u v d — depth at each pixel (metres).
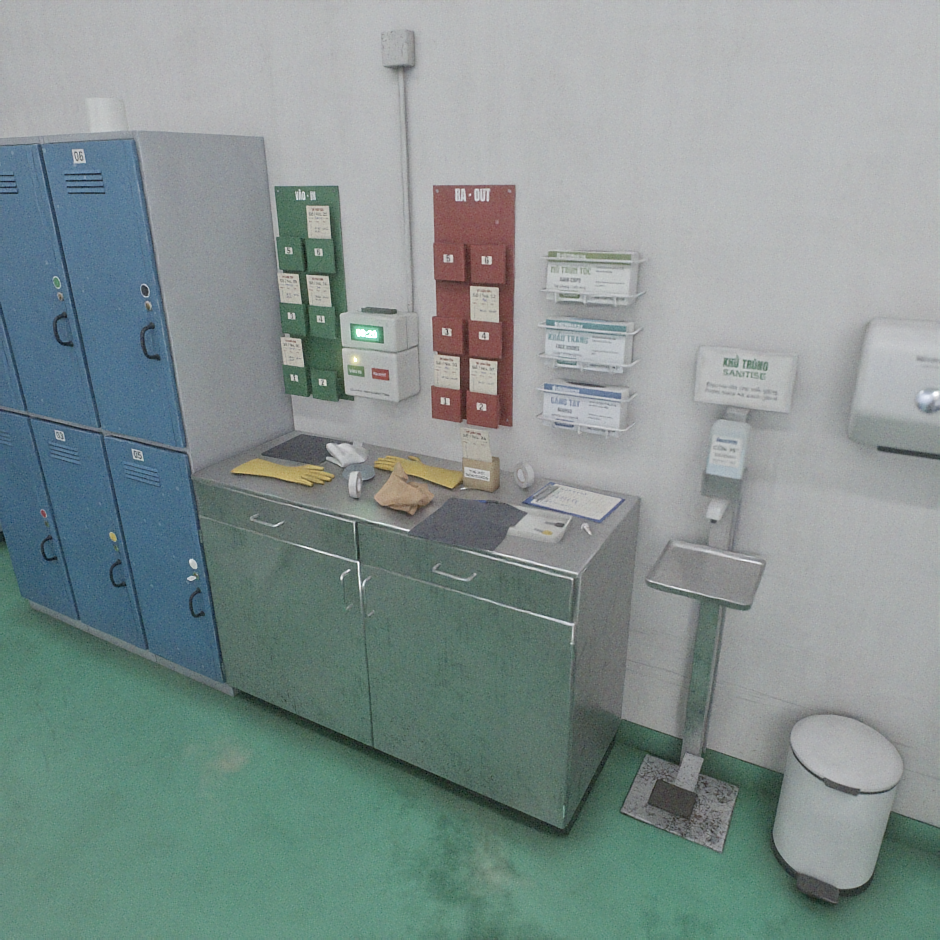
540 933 1.731
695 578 1.729
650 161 1.692
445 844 1.964
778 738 2.035
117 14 2.328
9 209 2.183
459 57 1.831
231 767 2.230
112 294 2.080
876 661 1.826
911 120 1.431
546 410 1.957
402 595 1.904
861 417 1.498
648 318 1.818
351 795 2.124
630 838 1.976
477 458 2.005
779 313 1.666
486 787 1.995
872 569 1.755
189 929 1.750
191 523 2.264
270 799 2.113
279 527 2.054
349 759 2.255
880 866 1.888
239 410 2.316
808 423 1.715
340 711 2.204
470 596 1.788
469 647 1.848
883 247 1.524
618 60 1.653
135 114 2.435
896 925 1.739
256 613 2.247
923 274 1.506
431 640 1.907
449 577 1.752
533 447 2.108
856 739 1.776
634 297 1.730
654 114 1.654
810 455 1.737
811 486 1.760
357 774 2.198
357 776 2.191
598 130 1.726
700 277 1.724
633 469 1.976
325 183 2.155
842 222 1.545
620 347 1.797
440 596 1.838
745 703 2.049
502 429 2.140
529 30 1.726
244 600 2.255
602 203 1.778
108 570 2.606
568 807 1.896
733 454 1.655
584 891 1.831
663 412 1.880
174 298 2.029
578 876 1.870
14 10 2.550
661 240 1.739
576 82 1.714
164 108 2.363
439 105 1.899
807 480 1.760
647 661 2.163
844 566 1.786
